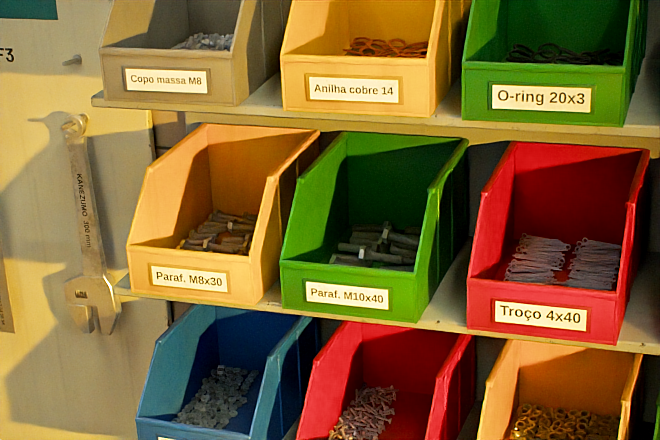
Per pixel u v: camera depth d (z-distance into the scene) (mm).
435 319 1336
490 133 1470
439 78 1263
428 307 1362
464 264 1456
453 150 1484
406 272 1310
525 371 1567
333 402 1552
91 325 1739
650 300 1345
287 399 1561
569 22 1378
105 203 1695
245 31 1311
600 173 1433
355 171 1539
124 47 1380
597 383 1537
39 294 1797
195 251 1392
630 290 1358
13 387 1884
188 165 1548
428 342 1597
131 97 1340
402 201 1532
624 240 1256
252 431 1465
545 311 1269
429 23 1434
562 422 1521
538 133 1450
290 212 1376
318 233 1463
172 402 1601
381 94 1239
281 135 1554
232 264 1380
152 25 1442
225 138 1583
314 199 1438
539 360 1554
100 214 1705
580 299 1254
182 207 1543
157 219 1481
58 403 1866
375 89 1239
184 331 1612
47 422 1888
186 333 1618
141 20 1414
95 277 1697
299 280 1358
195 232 1549
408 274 1306
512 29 1401
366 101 1248
